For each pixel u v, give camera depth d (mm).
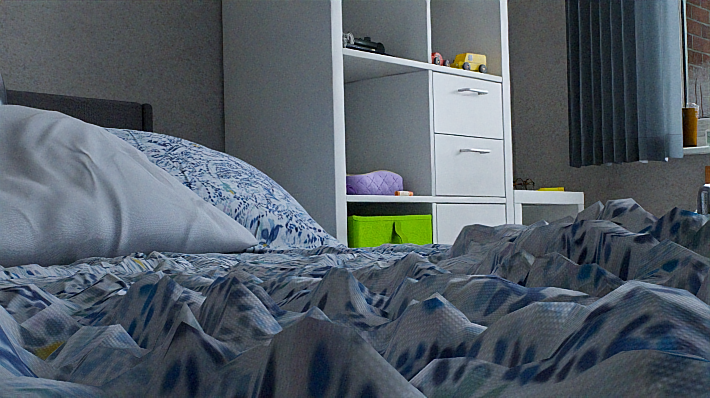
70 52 2270
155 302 360
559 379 205
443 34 3018
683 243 447
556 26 3560
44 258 1267
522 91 3652
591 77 3368
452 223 2665
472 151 2694
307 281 515
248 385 206
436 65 2639
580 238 469
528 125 3634
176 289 357
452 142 2680
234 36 2559
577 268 405
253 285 410
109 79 2346
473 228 744
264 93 2482
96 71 2320
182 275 651
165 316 351
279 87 2447
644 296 207
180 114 2501
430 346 287
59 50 2248
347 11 2804
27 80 2185
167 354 223
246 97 2527
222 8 2591
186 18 2529
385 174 2542
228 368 218
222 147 2601
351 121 2791
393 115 2690
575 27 3390
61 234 1276
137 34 2412
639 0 3223
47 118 1528
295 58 2410
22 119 1496
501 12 2886
